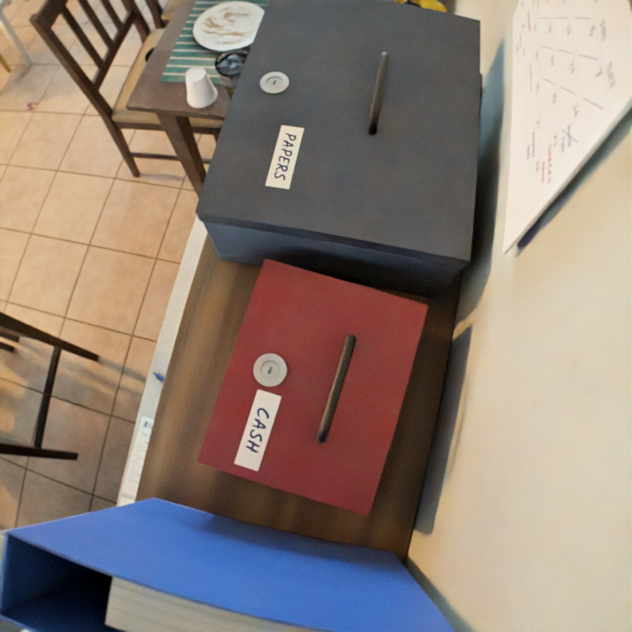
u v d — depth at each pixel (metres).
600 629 0.146
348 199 0.476
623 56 0.198
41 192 2.021
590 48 0.242
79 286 1.910
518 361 0.334
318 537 0.519
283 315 0.487
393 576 0.387
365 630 0.239
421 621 0.268
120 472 1.736
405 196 0.476
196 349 0.570
